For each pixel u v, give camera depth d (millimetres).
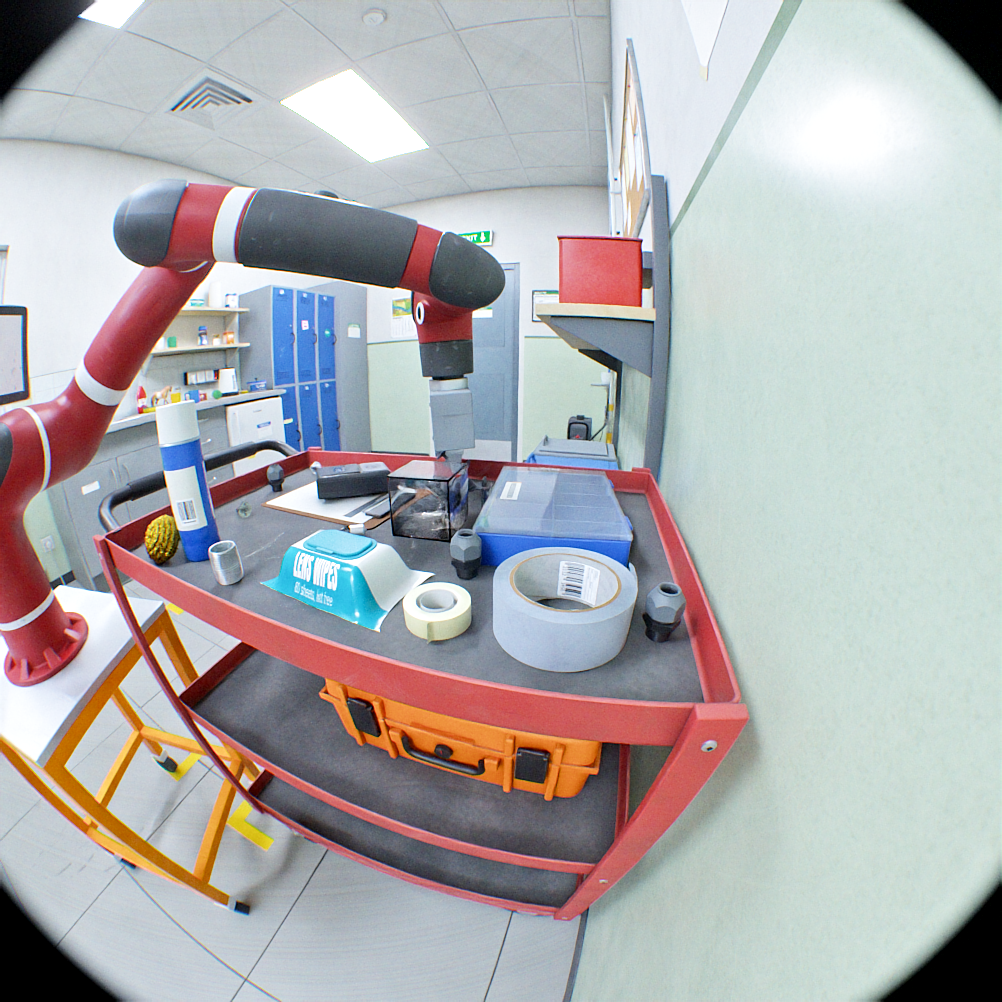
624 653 262
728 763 218
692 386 504
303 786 354
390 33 862
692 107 295
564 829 339
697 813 233
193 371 2212
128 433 1422
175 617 1308
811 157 120
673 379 638
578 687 232
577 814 359
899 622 94
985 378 50
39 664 236
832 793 95
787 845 105
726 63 160
